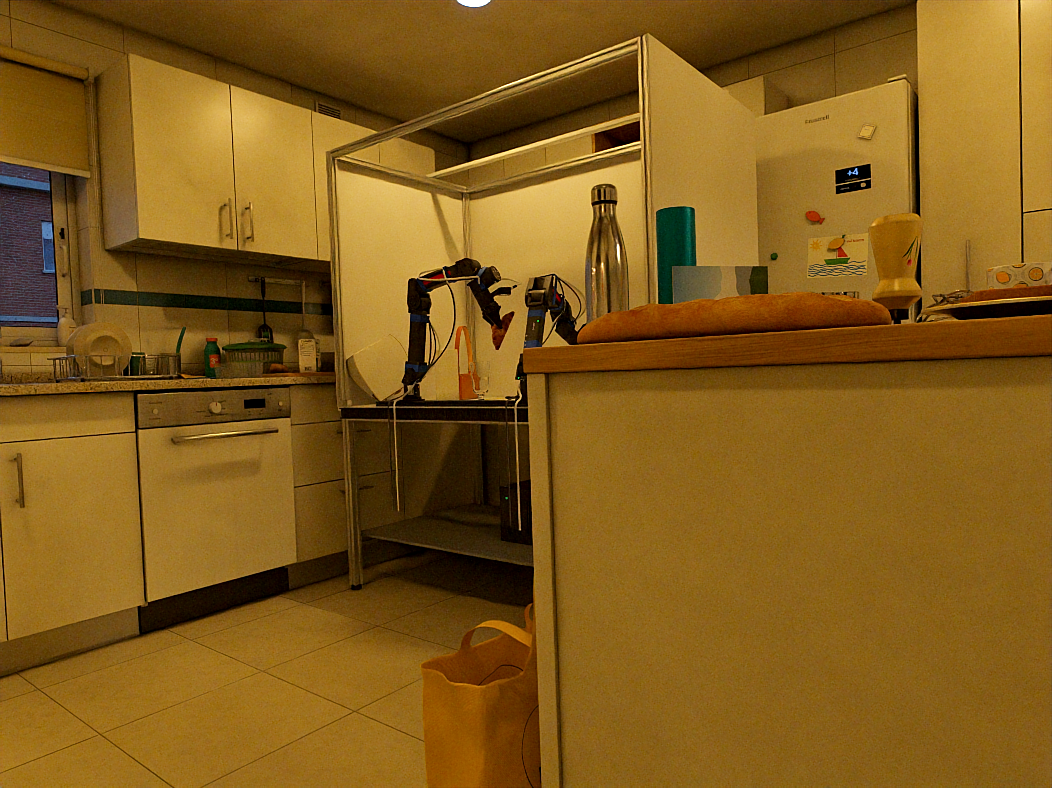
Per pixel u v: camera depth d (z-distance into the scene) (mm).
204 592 2657
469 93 3761
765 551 879
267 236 3086
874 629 804
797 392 845
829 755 843
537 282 2475
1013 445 714
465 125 4241
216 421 2622
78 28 2800
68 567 2251
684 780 966
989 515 730
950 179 2428
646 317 988
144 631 2486
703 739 945
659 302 1313
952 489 749
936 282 2469
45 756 1678
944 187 2440
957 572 750
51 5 2727
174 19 2892
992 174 2352
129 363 2507
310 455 2961
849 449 812
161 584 2464
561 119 4124
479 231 3482
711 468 919
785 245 2692
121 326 2917
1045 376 695
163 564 2470
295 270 3568
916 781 785
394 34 3085
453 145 4478
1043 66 2254
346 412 2822
